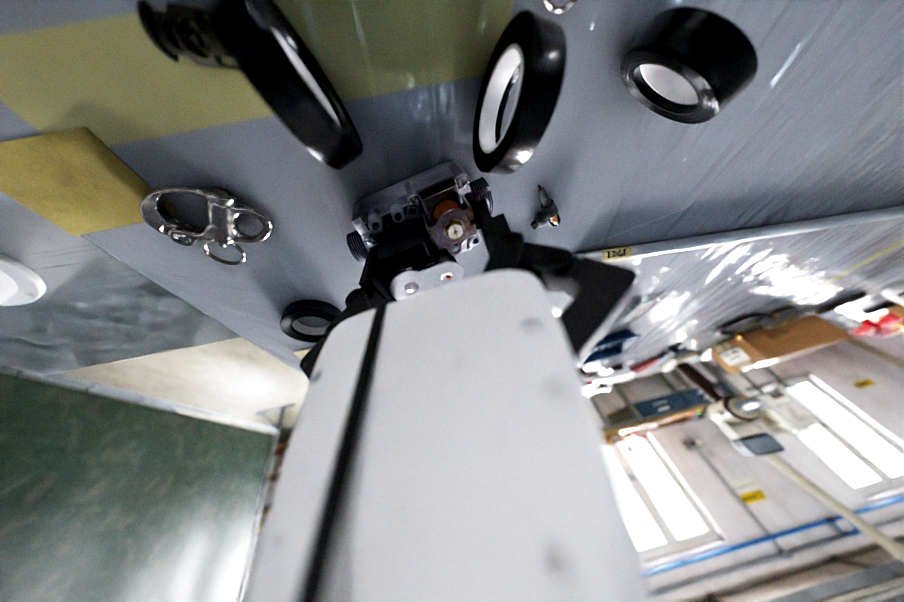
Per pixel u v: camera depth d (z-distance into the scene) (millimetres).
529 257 96
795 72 162
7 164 118
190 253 172
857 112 198
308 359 122
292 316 225
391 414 60
